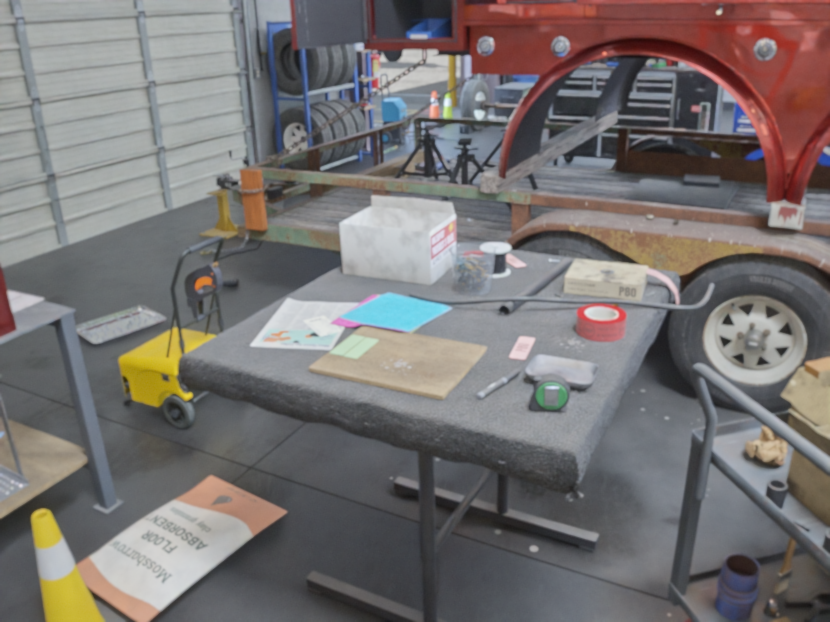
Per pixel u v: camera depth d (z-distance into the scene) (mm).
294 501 2703
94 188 6000
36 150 5473
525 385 1593
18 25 5150
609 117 5250
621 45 2971
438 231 2174
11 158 5297
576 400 1529
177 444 3079
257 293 4699
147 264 5312
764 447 1704
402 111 9516
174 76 6548
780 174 2871
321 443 3061
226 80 7197
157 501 2718
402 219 2370
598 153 7573
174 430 3184
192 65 6770
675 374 3525
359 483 2796
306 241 4265
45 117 5517
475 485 2254
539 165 4007
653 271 2121
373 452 2989
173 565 2238
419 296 2065
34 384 3614
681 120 7052
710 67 2838
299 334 1874
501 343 1794
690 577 1978
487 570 2342
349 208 4664
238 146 7497
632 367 1719
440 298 2080
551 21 3078
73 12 5534
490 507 2561
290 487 2783
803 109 2794
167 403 3171
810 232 2970
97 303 4620
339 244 4158
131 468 2921
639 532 2483
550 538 2473
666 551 2391
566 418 1463
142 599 2143
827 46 2679
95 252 5626
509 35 3239
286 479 2837
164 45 6433
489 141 9585
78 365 2456
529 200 3513
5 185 5278
